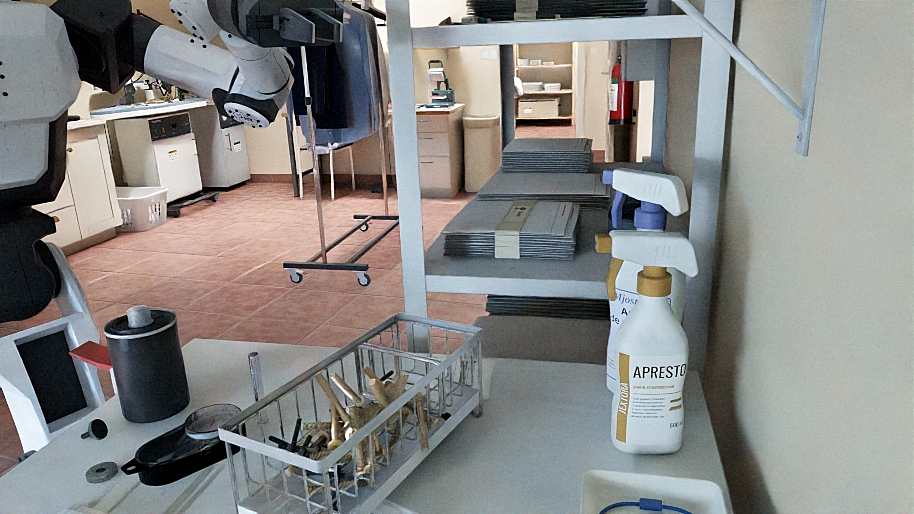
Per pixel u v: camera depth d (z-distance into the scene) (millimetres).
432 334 3088
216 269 4136
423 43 920
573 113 10155
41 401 1087
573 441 726
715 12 829
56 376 1106
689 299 945
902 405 349
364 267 3688
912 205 345
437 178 5717
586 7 1273
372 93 3627
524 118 10340
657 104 1817
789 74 595
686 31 844
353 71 3659
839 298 449
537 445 721
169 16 6225
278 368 919
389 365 915
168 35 1113
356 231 4864
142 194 5377
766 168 671
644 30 855
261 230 4993
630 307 766
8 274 1040
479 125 5788
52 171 1038
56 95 996
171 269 4169
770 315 636
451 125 5672
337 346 3002
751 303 721
